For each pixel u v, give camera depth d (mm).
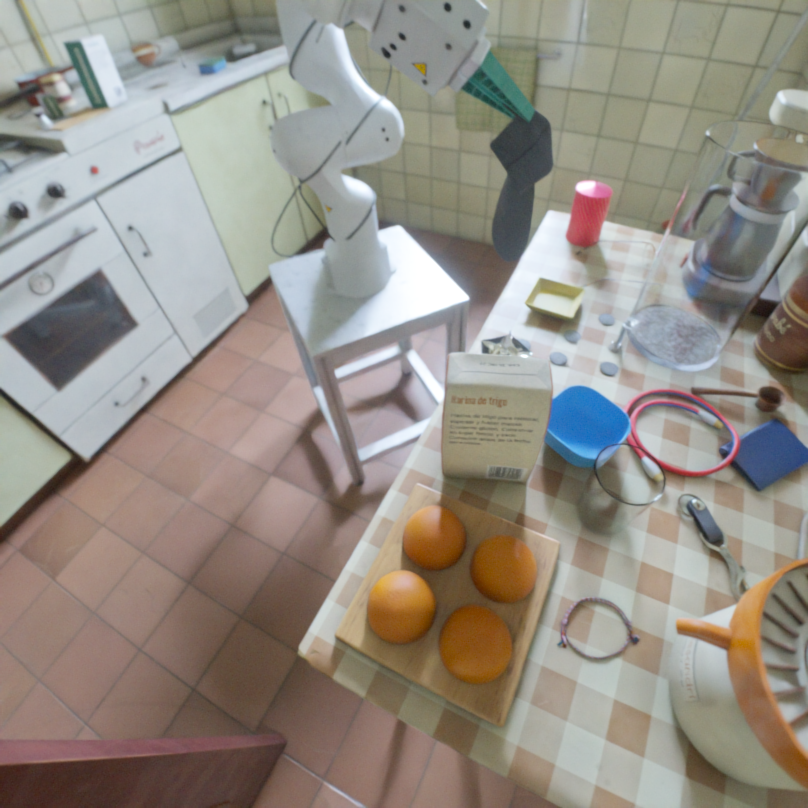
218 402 1603
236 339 1821
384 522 494
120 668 1045
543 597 424
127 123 1153
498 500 507
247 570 1205
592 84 1503
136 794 474
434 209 2199
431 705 380
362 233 900
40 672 1035
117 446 1489
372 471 1399
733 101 1349
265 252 1860
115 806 443
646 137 1549
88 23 1389
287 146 732
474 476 514
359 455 1276
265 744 818
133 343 1409
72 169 1069
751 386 603
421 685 381
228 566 1213
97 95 1120
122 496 1362
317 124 729
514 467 485
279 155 748
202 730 961
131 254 1300
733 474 515
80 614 1129
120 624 1114
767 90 1284
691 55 1312
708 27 1241
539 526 485
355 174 2247
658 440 551
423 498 497
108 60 1116
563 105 1596
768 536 464
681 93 1401
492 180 1949
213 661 1057
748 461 514
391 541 466
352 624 414
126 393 1444
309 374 1402
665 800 326
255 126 1575
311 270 1086
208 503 1341
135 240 1296
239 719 976
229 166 1535
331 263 962
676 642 390
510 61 1509
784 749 234
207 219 1514
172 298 1493
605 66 1444
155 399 1623
